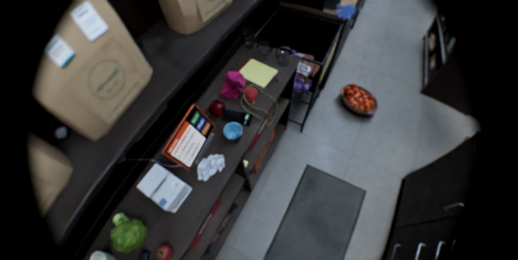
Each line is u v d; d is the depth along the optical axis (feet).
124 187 2.729
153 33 2.078
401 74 7.336
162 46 1.953
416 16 9.237
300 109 6.826
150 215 2.648
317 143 6.205
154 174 2.550
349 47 8.146
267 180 5.763
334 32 4.885
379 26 8.792
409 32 8.563
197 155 2.965
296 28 5.336
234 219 5.027
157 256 2.244
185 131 2.735
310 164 5.907
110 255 2.295
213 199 2.708
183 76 1.729
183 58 1.839
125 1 1.750
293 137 6.351
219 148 3.058
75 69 1.093
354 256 4.707
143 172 2.947
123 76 1.424
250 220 5.292
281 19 5.323
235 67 3.835
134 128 1.509
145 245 2.467
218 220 3.835
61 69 1.015
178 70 1.769
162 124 3.039
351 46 8.172
